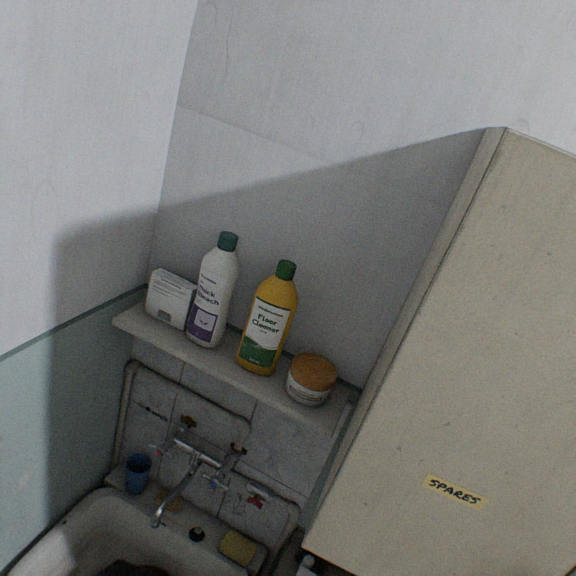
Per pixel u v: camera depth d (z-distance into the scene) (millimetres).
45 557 1003
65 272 792
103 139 741
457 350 452
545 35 632
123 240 912
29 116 584
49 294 776
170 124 895
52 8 538
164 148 910
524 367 433
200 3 800
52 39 560
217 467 1042
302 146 822
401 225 805
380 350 902
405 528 550
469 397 463
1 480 839
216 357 912
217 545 1161
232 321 1010
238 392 1059
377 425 514
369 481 545
